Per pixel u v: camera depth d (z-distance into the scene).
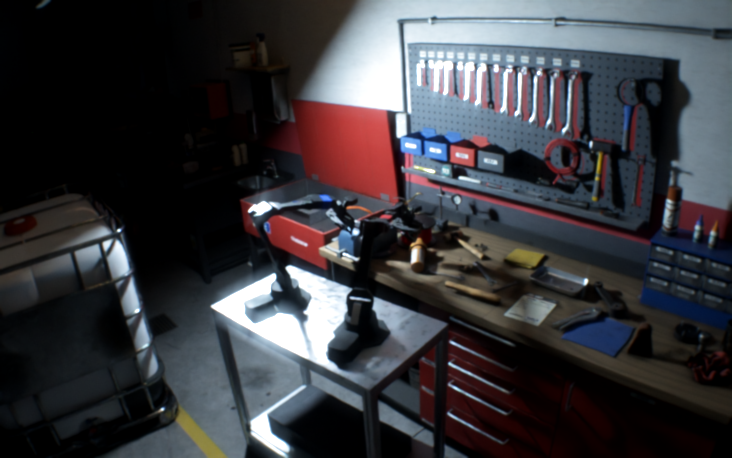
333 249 2.480
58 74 7.929
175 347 3.452
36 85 7.707
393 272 2.398
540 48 2.184
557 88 2.174
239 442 2.602
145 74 5.645
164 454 2.509
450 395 2.336
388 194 3.174
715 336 1.679
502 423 2.133
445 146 2.560
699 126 1.778
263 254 4.284
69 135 7.091
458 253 2.528
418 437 2.575
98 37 6.214
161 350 3.420
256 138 4.069
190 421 2.757
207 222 4.221
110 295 2.350
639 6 1.806
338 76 3.262
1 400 2.093
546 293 2.115
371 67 3.026
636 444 1.638
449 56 2.552
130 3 5.521
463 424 2.329
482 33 2.404
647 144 1.940
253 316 2.139
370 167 3.192
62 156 7.961
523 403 2.009
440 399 2.134
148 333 2.689
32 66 7.575
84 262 2.277
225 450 2.546
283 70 3.652
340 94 3.301
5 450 2.436
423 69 2.702
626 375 1.573
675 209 1.810
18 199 2.990
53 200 2.979
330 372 1.805
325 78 3.361
